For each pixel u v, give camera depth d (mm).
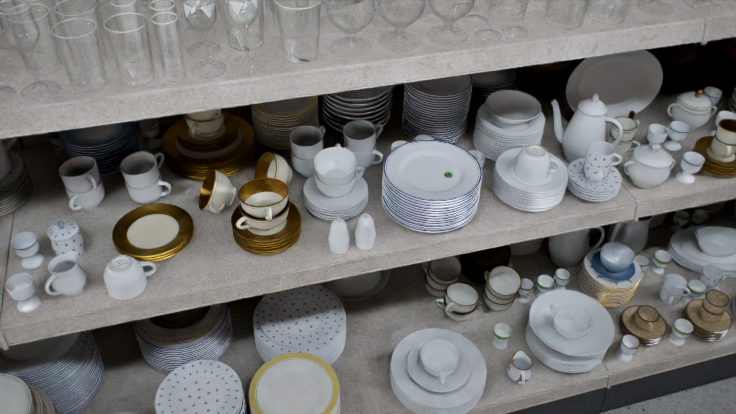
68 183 1414
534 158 1467
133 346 1816
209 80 1050
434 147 1514
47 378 1530
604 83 1738
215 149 1540
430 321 1901
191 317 1679
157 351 1682
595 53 1214
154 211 1446
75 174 1472
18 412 1352
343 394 1721
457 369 1708
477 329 1884
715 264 2031
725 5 1288
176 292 1314
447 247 1448
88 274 1343
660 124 1775
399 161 1475
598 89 1738
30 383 1520
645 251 2125
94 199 1454
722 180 1608
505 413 1736
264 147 1664
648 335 1839
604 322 1809
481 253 1995
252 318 1895
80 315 1274
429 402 1636
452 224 1426
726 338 1880
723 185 1595
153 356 1707
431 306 1941
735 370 1954
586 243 1994
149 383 1732
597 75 1725
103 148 1513
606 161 1482
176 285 1327
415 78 1138
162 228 1417
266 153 1530
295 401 1575
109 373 1752
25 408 1357
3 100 997
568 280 1956
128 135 1534
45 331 1271
